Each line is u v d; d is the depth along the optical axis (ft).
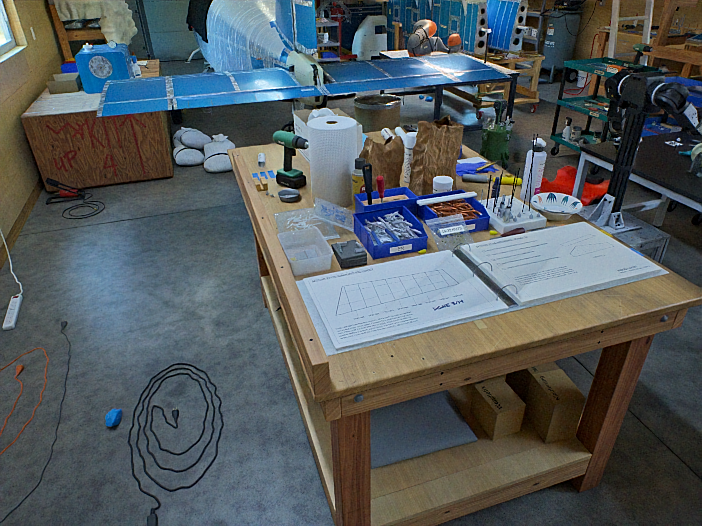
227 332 8.961
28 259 11.323
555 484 6.271
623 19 14.982
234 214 13.112
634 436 6.867
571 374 7.899
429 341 4.092
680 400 7.399
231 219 12.863
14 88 14.010
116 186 14.915
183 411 7.409
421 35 16.288
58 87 15.451
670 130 13.341
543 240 5.366
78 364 8.324
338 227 5.852
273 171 7.438
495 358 4.190
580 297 4.571
